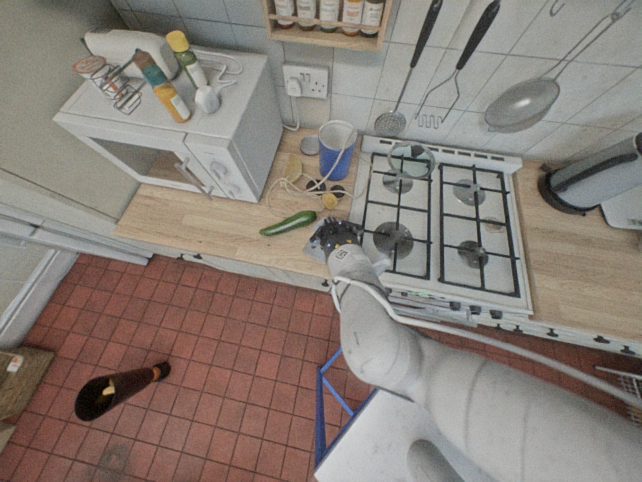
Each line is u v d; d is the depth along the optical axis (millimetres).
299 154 790
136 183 743
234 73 542
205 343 1377
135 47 468
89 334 1400
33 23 458
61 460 1176
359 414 523
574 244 659
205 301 1470
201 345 1373
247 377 1307
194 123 485
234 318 1430
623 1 381
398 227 665
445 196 748
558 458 102
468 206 733
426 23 442
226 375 1312
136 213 704
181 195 728
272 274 1029
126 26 627
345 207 709
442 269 630
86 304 1468
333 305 1457
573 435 104
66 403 1267
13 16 432
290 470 1153
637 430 102
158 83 403
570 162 755
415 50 488
